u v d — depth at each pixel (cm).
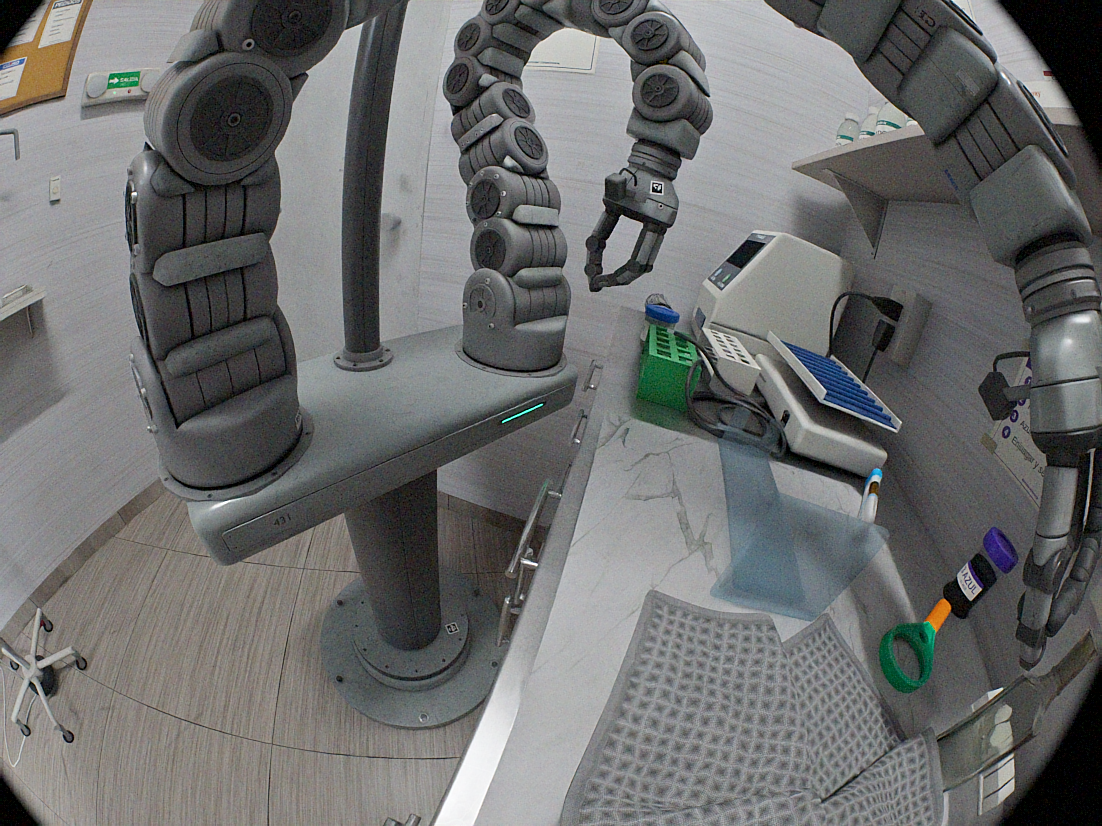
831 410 40.8
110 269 71.4
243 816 37.5
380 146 36.1
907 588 21.0
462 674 85.4
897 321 38.8
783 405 42.6
